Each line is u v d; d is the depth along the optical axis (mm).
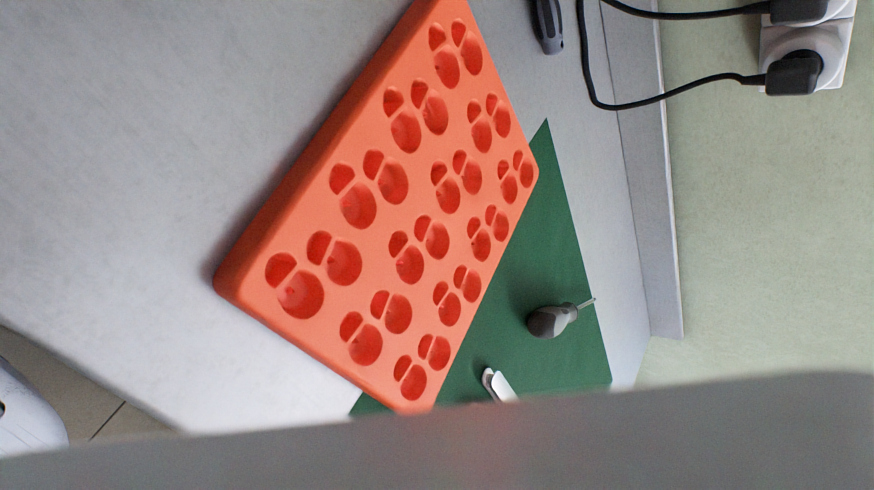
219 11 220
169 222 215
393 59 285
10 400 590
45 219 179
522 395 536
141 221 206
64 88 179
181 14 207
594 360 723
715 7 522
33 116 173
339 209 266
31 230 176
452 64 335
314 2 259
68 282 188
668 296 884
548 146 505
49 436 627
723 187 682
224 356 245
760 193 660
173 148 212
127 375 209
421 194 320
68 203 184
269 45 242
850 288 700
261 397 266
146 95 201
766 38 494
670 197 719
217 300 238
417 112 306
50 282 183
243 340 252
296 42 253
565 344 619
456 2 322
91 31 183
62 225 184
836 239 654
